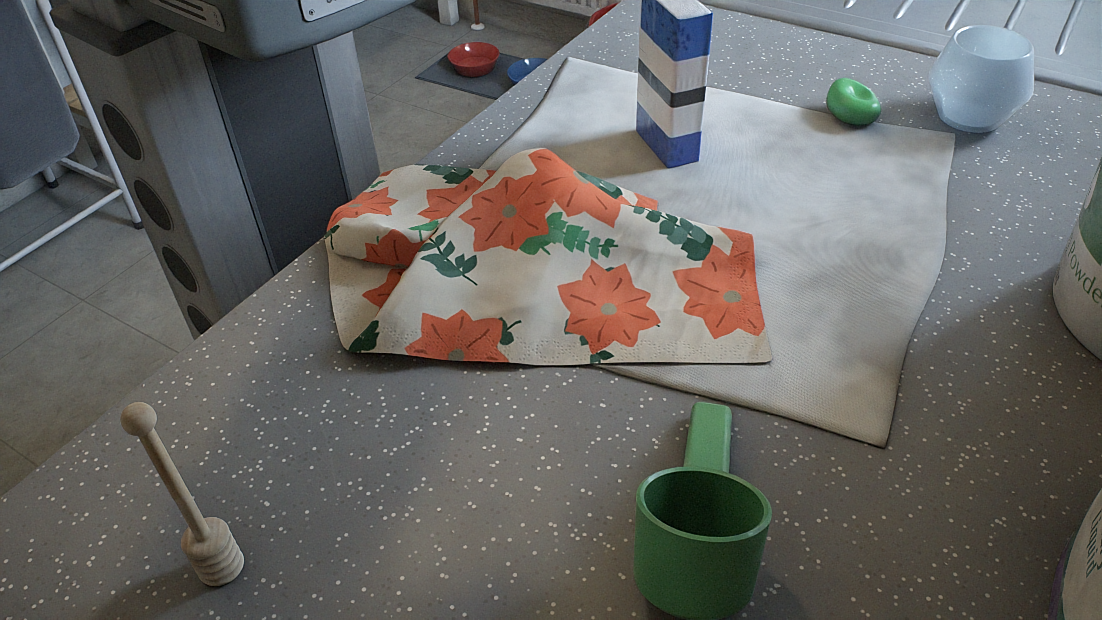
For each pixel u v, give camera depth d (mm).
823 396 450
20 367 1767
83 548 401
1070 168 589
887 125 632
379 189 598
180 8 707
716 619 346
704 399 453
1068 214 553
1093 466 413
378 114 2431
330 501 416
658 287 506
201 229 934
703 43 546
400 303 478
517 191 514
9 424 1657
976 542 387
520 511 408
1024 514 396
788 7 775
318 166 1028
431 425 447
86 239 2070
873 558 383
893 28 740
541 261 490
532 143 630
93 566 394
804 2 796
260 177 967
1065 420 434
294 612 375
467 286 490
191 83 853
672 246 518
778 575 379
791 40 734
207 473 430
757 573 351
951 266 521
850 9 782
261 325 505
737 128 636
